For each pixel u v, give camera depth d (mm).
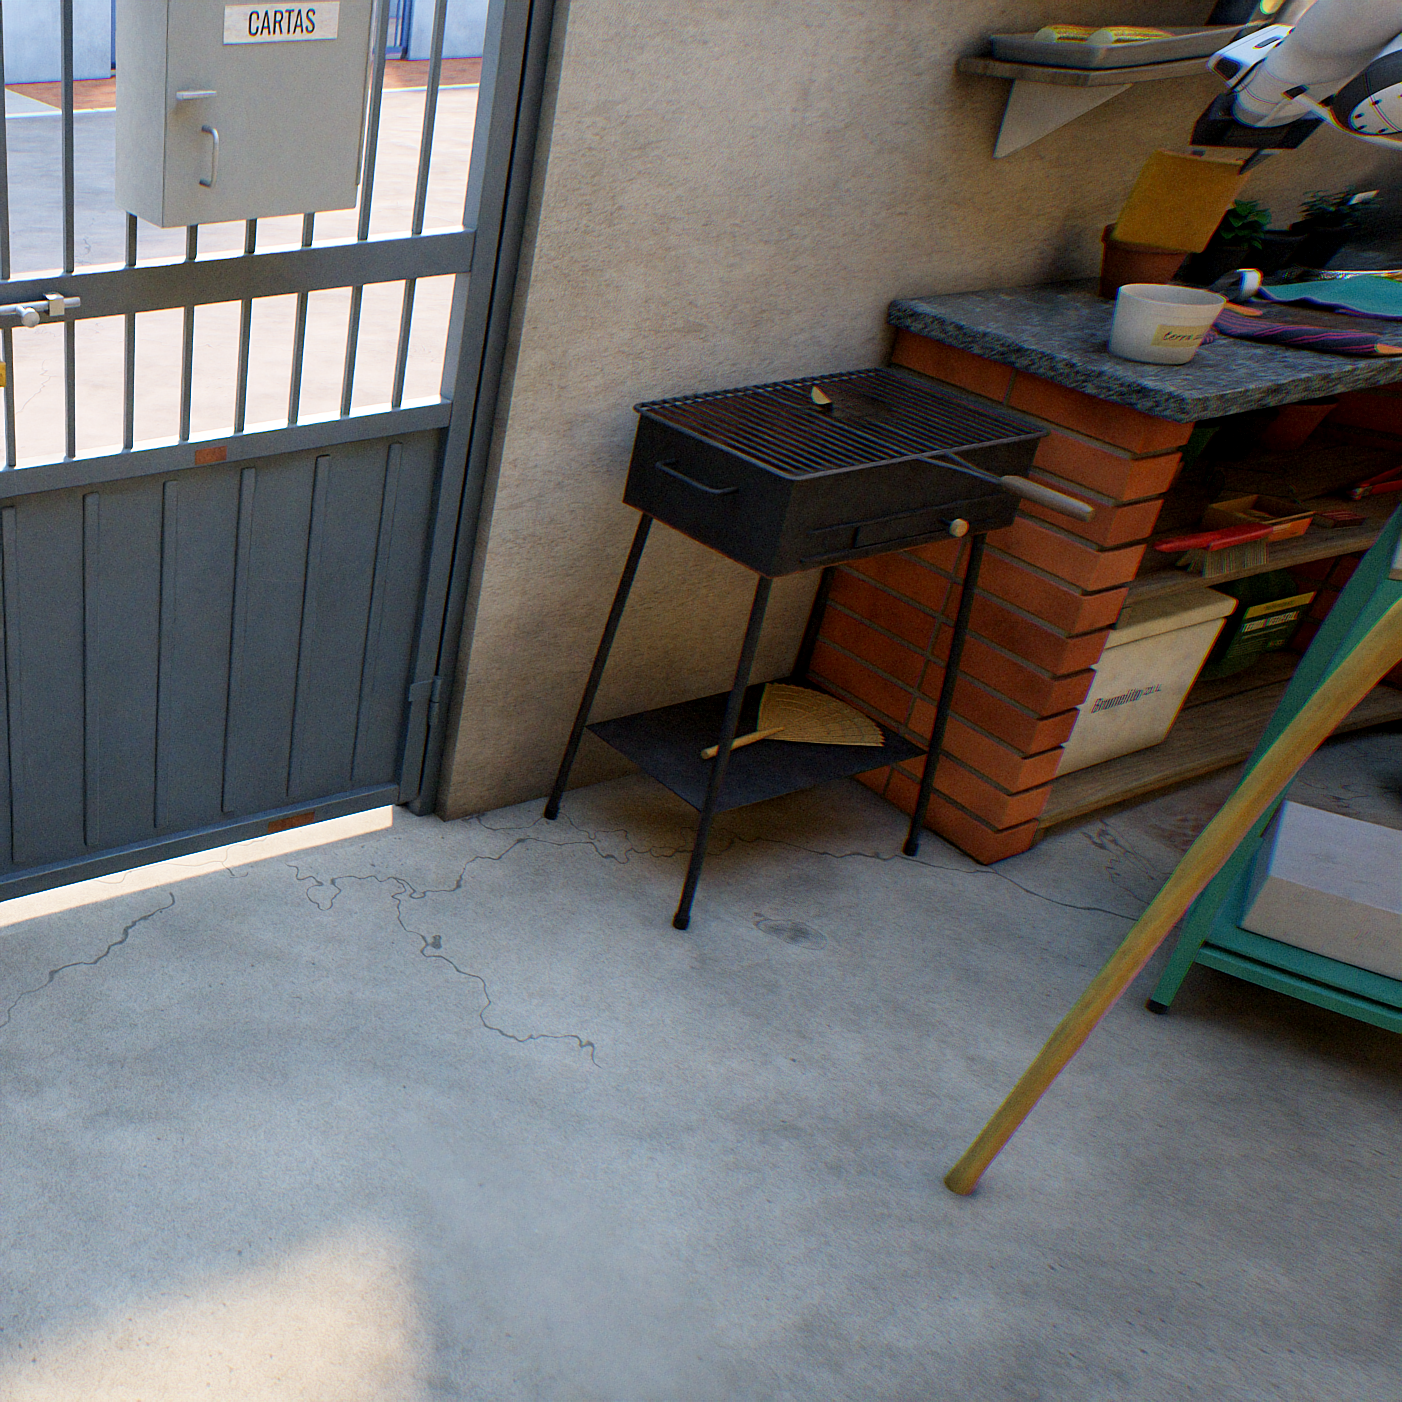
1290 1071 1950
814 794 2558
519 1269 1698
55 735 2147
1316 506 2445
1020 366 2096
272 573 2153
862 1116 1894
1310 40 1723
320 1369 1588
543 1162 1839
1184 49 1999
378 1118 1905
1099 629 2172
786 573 1958
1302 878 1927
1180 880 1430
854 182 2146
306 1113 1914
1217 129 1854
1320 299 2227
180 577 2093
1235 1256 1691
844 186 2143
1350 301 2216
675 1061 1991
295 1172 1828
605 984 2130
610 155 1961
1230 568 2219
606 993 2113
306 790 2401
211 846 2356
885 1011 2069
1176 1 2215
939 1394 1534
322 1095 1941
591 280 2051
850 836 2446
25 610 2019
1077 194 2341
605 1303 1654
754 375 2258
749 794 2213
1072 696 2214
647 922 2254
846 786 2579
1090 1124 1866
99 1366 1594
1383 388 2659
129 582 2063
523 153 1943
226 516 2071
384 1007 2090
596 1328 1625
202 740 2262
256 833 2381
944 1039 2014
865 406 2097
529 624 2337
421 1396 1557
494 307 2047
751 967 2159
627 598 2393
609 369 2142
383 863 2391
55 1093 1948
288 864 2390
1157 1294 1643
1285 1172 1801
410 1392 1561
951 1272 1672
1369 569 1964
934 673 2386
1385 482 2538
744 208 2092
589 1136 1875
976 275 2341
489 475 2183
